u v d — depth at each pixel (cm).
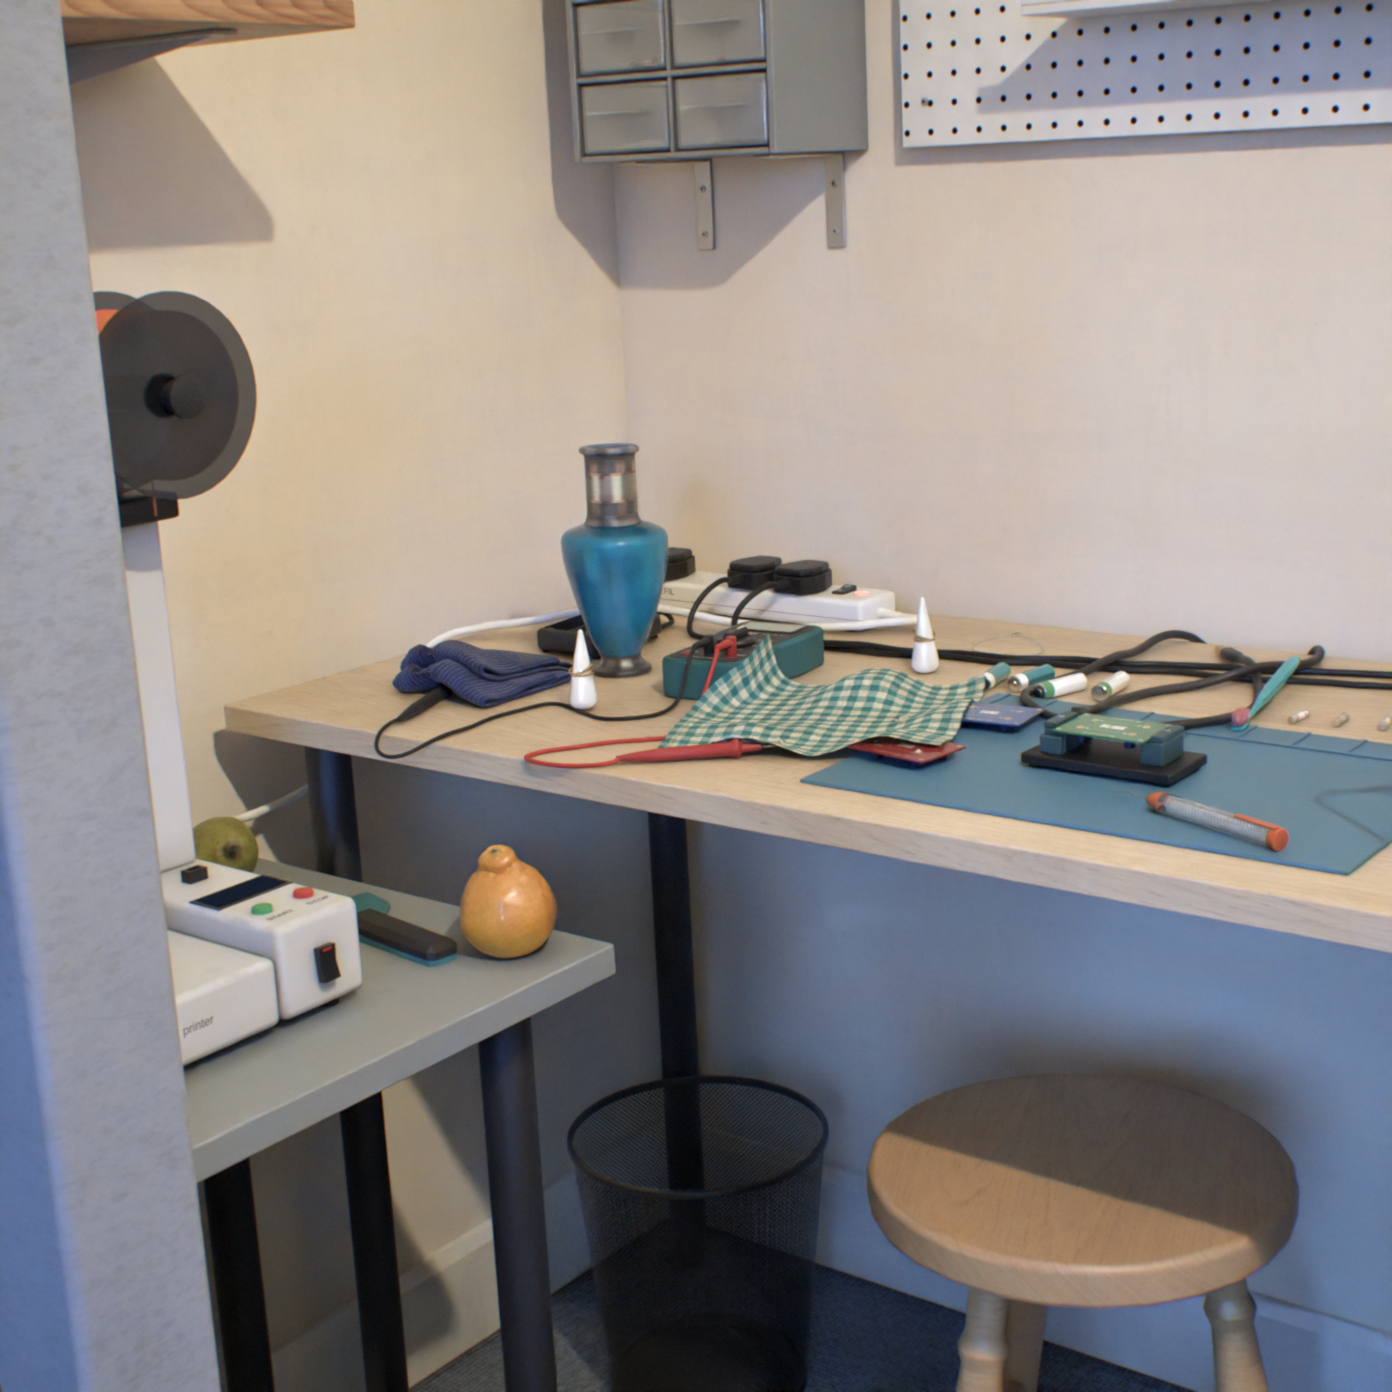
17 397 49.4
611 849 227.9
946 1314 218.5
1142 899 126.3
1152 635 189.3
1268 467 179.0
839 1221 226.5
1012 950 206.4
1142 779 141.6
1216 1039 194.5
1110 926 198.9
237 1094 128.6
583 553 176.1
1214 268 178.0
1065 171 184.4
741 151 186.8
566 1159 227.8
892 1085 219.7
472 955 150.0
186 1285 56.7
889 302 198.5
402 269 193.5
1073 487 190.9
